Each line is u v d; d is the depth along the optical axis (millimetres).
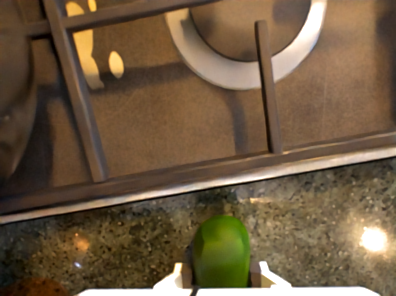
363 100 226
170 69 220
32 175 239
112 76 221
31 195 197
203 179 226
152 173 194
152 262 249
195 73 221
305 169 222
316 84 223
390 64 219
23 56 155
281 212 239
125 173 239
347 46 216
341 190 234
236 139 233
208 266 191
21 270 251
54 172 239
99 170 191
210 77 219
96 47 216
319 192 235
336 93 224
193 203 237
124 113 227
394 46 216
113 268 251
